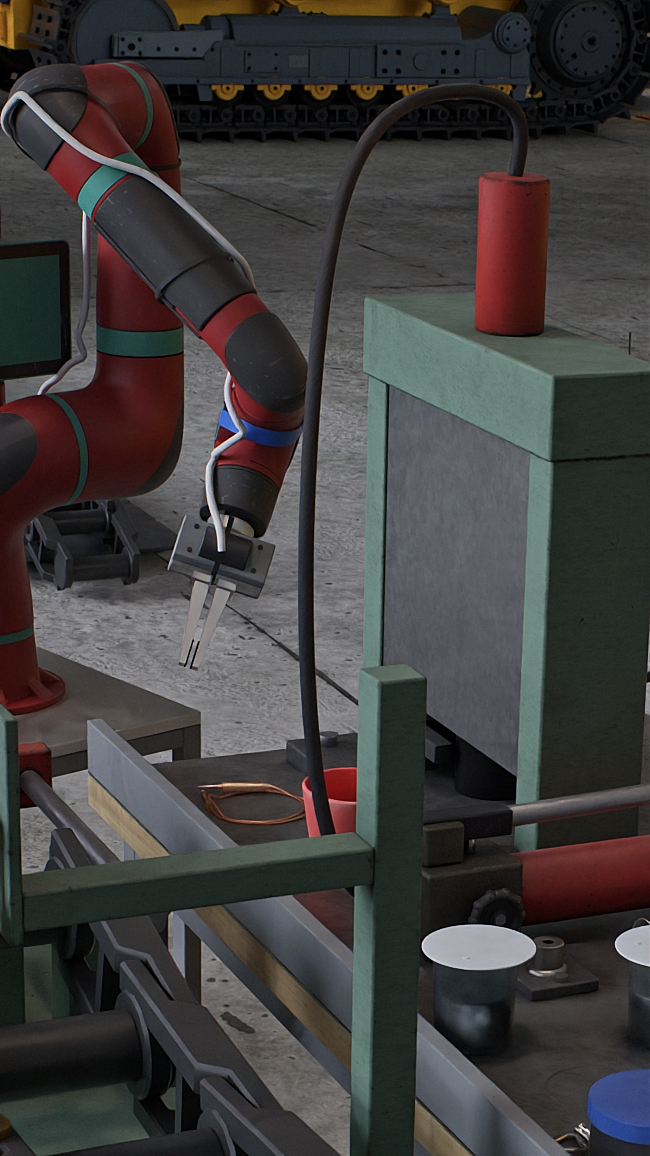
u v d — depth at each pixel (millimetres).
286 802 3006
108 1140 2493
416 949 2113
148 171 3090
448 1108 2272
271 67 16400
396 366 2934
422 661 2991
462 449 2834
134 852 3058
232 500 3150
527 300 2788
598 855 2665
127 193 3084
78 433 3282
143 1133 2509
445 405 2836
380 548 3046
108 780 3008
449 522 2884
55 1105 2555
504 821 2606
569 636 2722
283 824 2941
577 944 2665
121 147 3109
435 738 2991
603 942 2672
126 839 2975
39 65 16118
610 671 2757
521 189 2745
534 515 2695
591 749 2778
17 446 3241
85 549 7139
